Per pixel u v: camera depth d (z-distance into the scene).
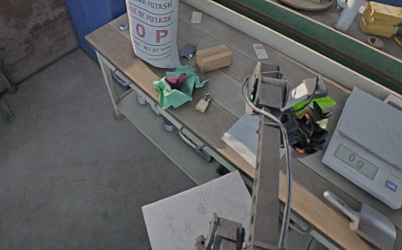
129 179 1.527
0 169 1.539
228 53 1.139
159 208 0.706
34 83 2.146
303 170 0.786
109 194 1.451
